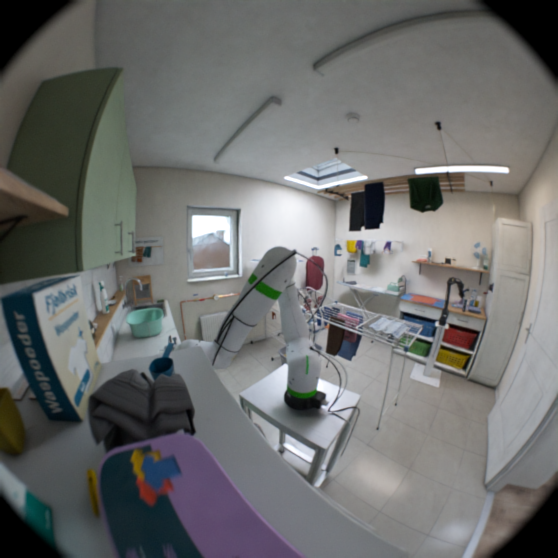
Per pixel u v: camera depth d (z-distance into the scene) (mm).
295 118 1163
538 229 576
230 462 176
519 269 941
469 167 1082
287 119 1182
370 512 524
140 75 466
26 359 97
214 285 2573
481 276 1708
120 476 59
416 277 2634
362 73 583
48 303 148
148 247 1902
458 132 739
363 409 1552
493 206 1376
